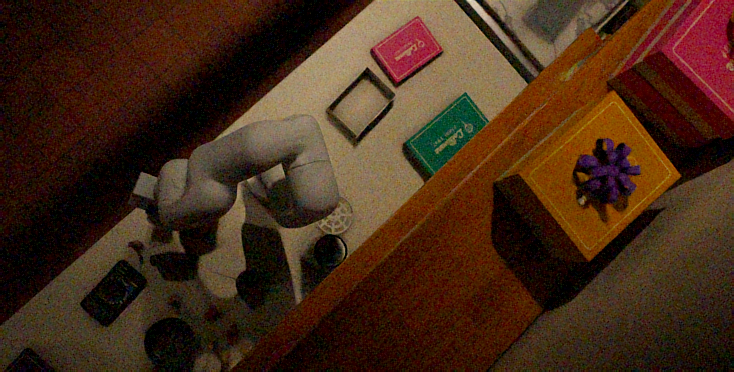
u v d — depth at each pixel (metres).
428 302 0.927
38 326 1.514
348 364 0.902
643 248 0.882
